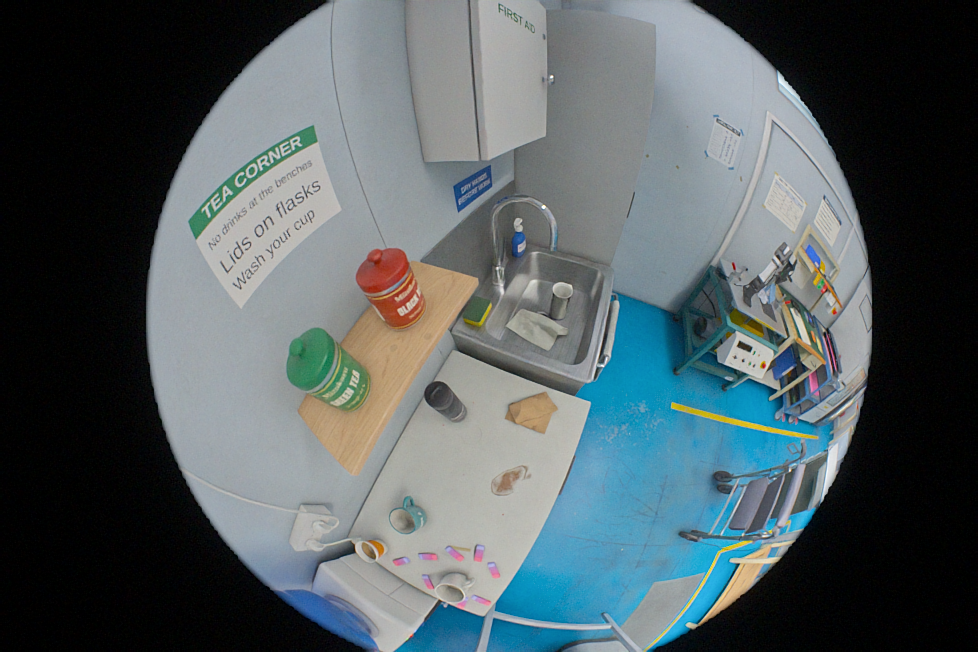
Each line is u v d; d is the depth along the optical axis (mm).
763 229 772
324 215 230
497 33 152
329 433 233
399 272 273
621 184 624
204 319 78
